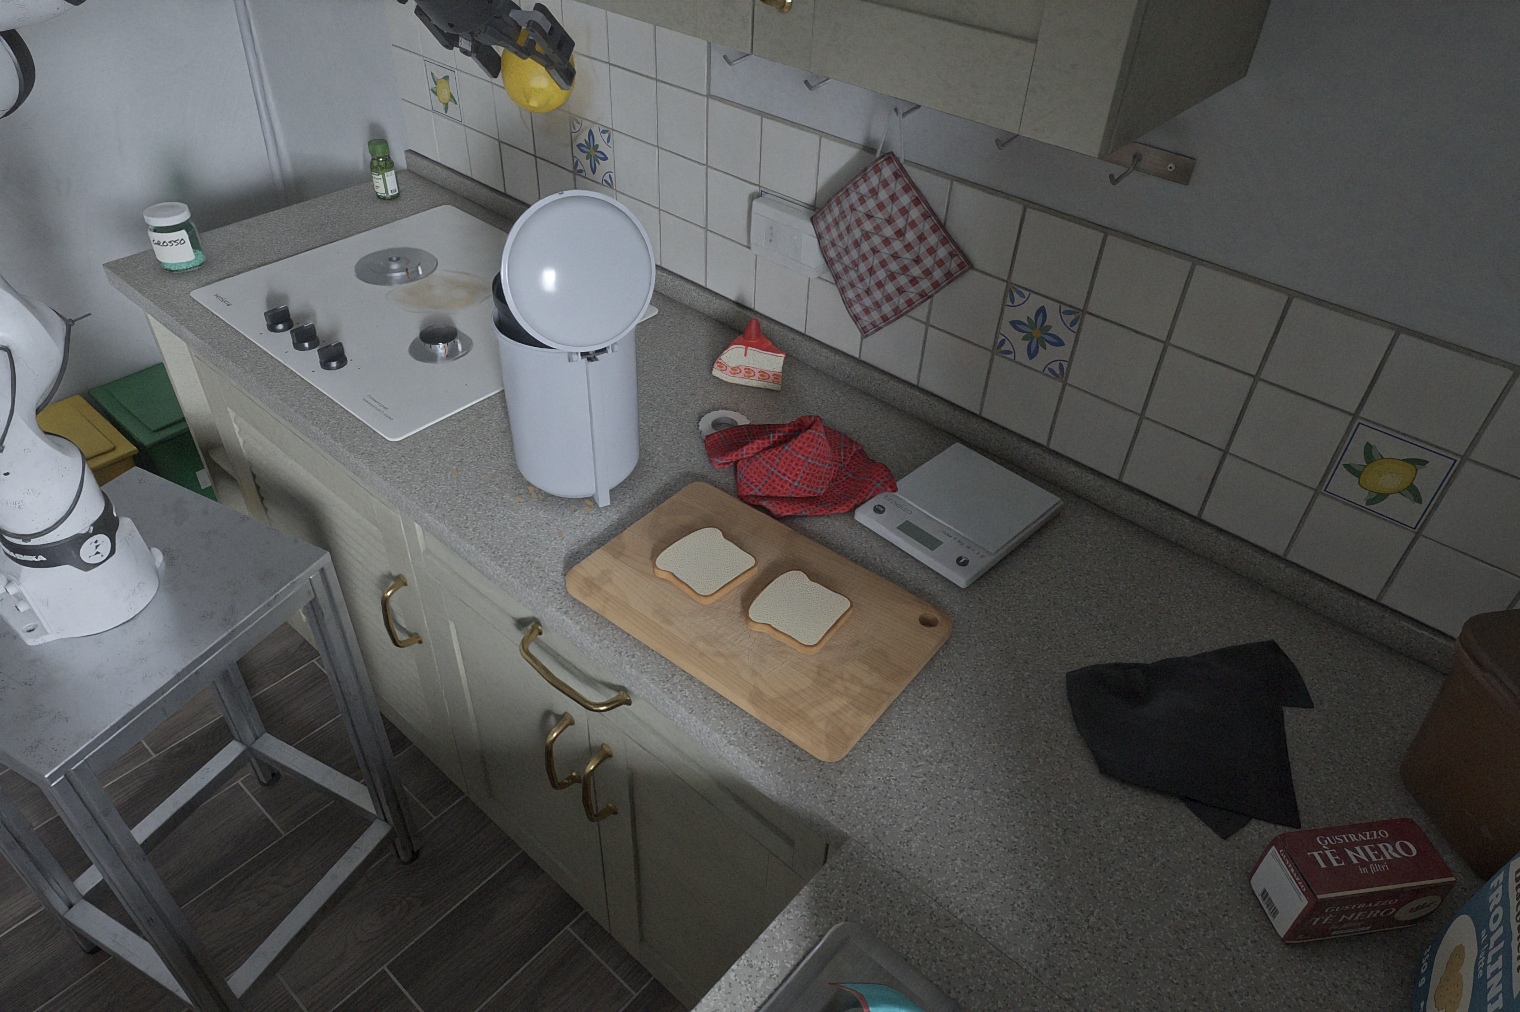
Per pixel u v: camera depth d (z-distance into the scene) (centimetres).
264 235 179.7
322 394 142.1
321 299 161.8
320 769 183.0
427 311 160.1
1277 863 84.6
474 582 133.8
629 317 109.3
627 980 169.3
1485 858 88.9
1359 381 101.5
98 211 216.1
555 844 162.8
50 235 211.5
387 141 207.4
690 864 129.1
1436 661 108.7
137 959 155.5
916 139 123.9
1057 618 113.4
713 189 150.0
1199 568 120.7
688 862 129.2
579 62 156.6
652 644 106.9
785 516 125.3
